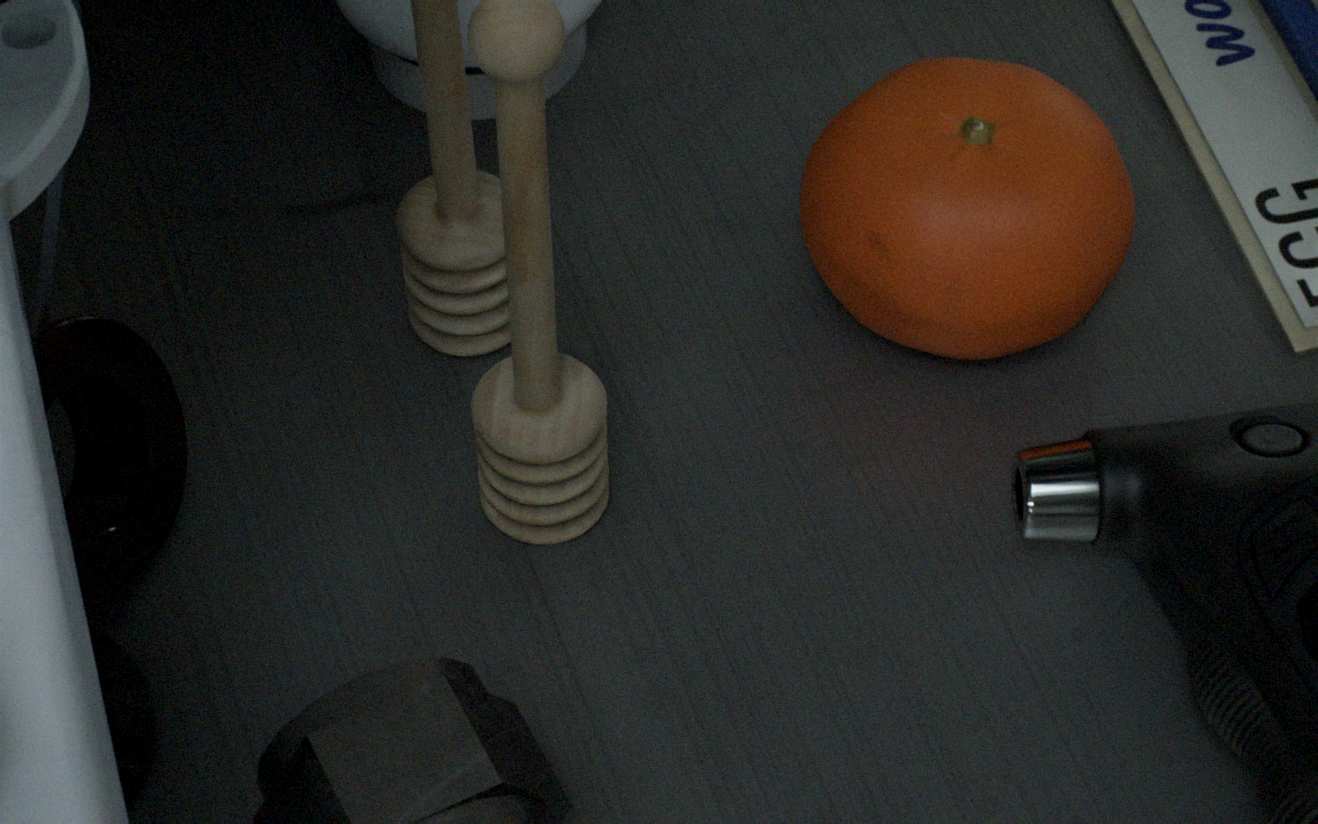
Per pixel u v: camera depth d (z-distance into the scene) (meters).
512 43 0.310
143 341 0.391
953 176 0.391
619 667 0.382
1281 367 0.413
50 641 0.239
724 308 0.423
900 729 0.374
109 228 0.435
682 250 0.430
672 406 0.411
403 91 0.449
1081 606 0.386
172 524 0.396
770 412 0.410
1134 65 0.455
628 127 0.447
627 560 0.393
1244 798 0.366
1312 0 0.452
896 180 0.393
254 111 0.451
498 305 0.412
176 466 0.397
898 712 0.376
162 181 0.442
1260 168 0.437
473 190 0.395
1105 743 0.372
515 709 0.355
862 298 0.401
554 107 0.451
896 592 0.389
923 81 0.404
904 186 0.392
